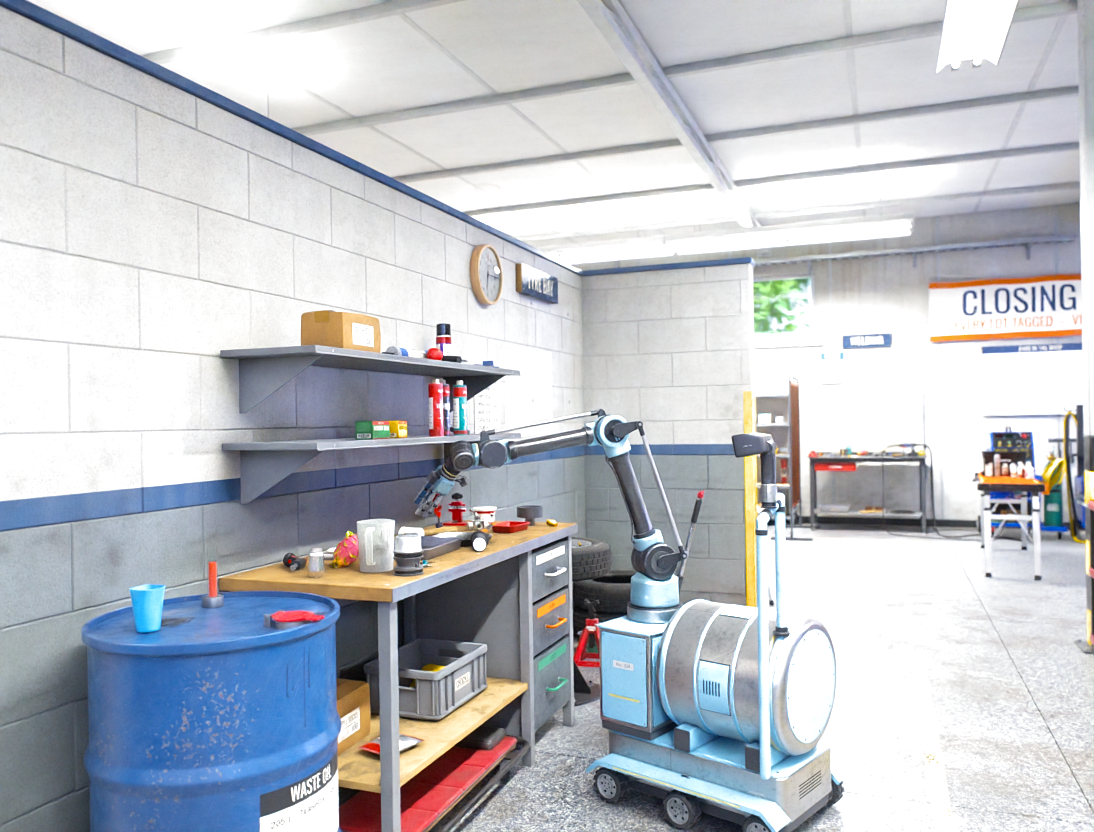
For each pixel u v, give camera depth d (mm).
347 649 3201
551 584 3559
